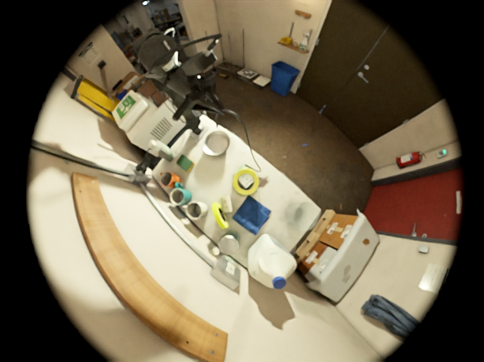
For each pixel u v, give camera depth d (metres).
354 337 0.245
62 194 0.076
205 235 0.614
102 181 0.240
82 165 0.172
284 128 1.632
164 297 0.156
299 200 0.618
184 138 0.667
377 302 0.363
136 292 0.118
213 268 0.385
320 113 1.676
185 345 0.086
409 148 0.696
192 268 0.326
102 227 0.148
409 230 0.535
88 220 0.120
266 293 0.465
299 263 1.259
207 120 0.680
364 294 0.581
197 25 0.792
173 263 0.283
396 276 0.395
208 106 0.228
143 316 0.089
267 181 0.630
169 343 0.078
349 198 1.502
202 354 0.082
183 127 0.732
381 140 1.085
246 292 0.390
